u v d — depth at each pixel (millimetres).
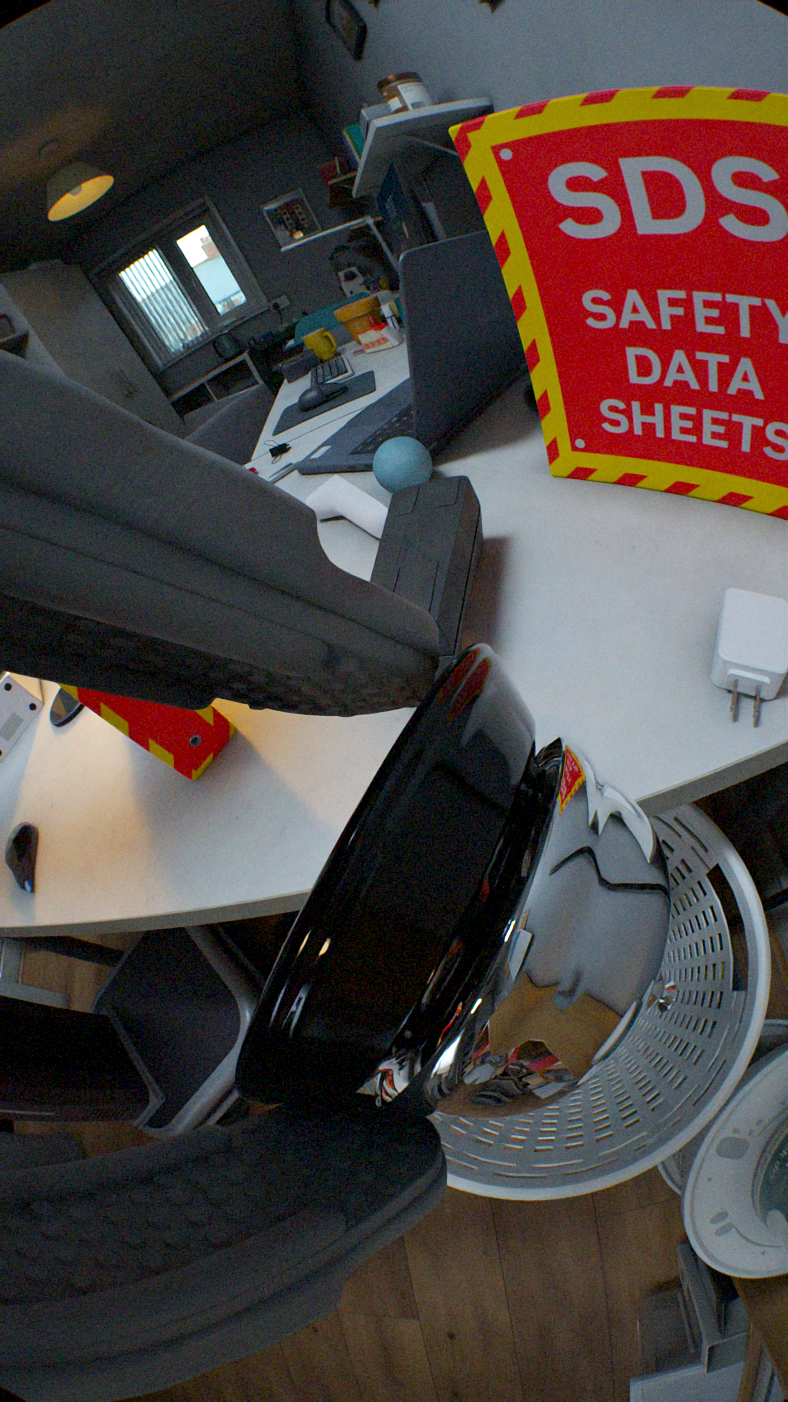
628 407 275
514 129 126
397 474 396
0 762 492
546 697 256
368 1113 54
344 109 843
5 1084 363
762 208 97
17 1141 591
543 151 134
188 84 571
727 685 208
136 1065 639
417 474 399
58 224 1289
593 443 321
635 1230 397
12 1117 353
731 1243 152
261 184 1738
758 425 218
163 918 271
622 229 162
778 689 195
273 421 857
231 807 293
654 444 287
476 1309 360
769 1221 132
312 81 804
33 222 1065
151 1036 687
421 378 369
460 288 330
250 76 688
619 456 316
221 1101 642
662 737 216
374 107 384
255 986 756
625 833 52
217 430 1322
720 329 183
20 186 661
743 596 213
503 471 408
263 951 985
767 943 260
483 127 131
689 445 268
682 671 231
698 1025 331
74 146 626
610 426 298
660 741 216
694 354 209
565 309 236
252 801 290
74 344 1541
